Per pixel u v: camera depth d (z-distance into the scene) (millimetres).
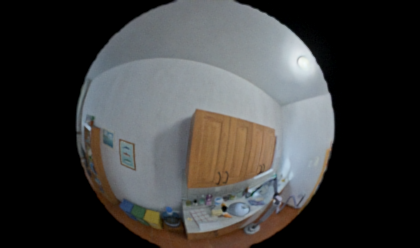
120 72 603
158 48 627
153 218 383
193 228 293
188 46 690
